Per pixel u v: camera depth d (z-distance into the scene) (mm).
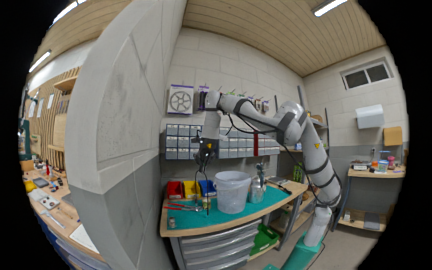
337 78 951
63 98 368
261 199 585
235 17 796
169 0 201
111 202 114
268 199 614
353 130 785
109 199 111
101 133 113
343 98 923
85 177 85
